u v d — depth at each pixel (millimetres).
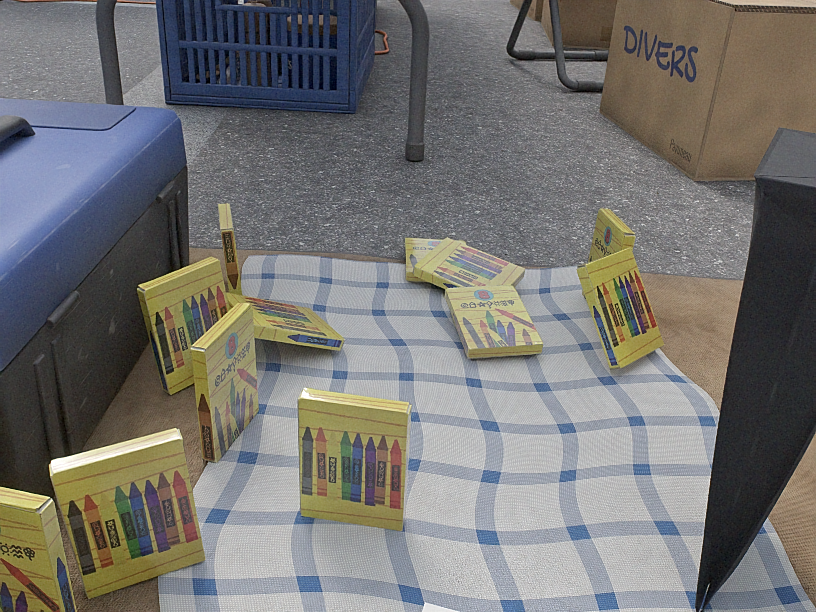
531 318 804
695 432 647
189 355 660
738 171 1232
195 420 632
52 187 565
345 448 509
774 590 504
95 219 579
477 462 601
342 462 515
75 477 433
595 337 777
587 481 588
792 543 543
